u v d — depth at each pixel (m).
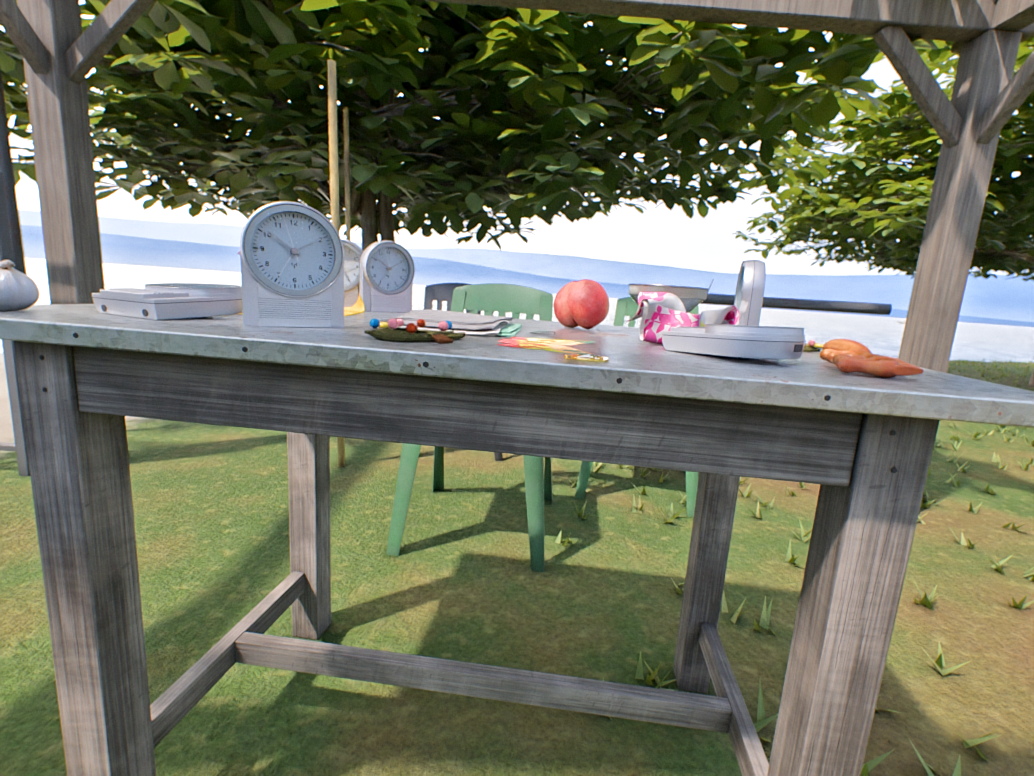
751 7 1.650
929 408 0.376
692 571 0.970
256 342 0.422
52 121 1.699
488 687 0.803
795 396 0.384
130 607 0.599
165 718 0.703
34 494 0.533
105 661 0.572
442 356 0.408
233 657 0.839
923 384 0.423
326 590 1.093
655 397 0.452
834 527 0.468
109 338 0.436
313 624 1.067
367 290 0.904
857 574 0.455
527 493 1.384
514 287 1.748
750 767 0.680
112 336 0.435
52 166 1.725
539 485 1.380
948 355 1.853
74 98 1.736
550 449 0.471
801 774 0.497
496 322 0.620
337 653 0.827
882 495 0.440
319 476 1.021
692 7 1.654
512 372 0.404
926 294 1.845
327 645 0.843
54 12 1.647
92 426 0.533
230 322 0.542
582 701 0.790
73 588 0.549
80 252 1.797
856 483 0.441
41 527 0.539
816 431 0.442
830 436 0.442
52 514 0.535
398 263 0.937
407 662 0.818
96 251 1.862
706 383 0.390
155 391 0.503
